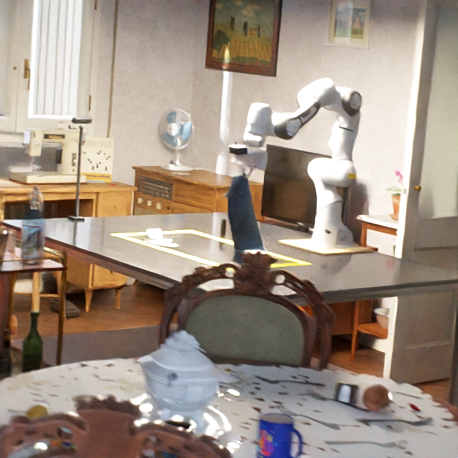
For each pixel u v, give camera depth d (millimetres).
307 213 7460
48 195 7483
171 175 8199
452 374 5535
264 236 6105
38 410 3111
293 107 7944
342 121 5851
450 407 3554
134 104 8482
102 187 7670
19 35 7885
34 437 2416
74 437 2392
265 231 6257
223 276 4050
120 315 7792
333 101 5803
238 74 8351
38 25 7911
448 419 3440
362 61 7459
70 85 8144
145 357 3243
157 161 8672
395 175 7287
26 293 7428
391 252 7334
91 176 7973
